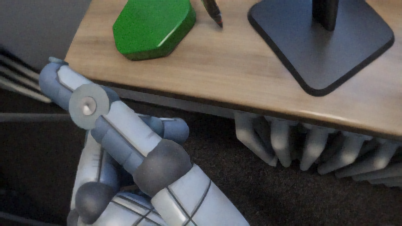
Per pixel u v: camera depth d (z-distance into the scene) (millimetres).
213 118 1120
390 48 204
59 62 91
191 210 84
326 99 213
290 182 969
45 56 850
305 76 218
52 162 1374
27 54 892
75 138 1356
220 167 1071
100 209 81
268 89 232
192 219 83
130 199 86
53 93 88
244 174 1033
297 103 221
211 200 88
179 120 143
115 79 290
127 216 80
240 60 248
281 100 226
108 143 89
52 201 1304
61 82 88
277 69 234
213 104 265
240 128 421
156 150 90
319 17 219
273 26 240
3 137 1644
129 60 290
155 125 130
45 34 603
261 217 965
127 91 1086
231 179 1043
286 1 243
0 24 584
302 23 232
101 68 302
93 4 348
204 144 1118
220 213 87
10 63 966
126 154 88
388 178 530
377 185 850
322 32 223
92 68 307
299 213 924
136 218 81
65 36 588
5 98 1769
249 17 253
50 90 88
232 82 244
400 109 188
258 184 1005
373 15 210
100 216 79
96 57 310
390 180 518
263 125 538
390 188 826
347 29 216
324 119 212
